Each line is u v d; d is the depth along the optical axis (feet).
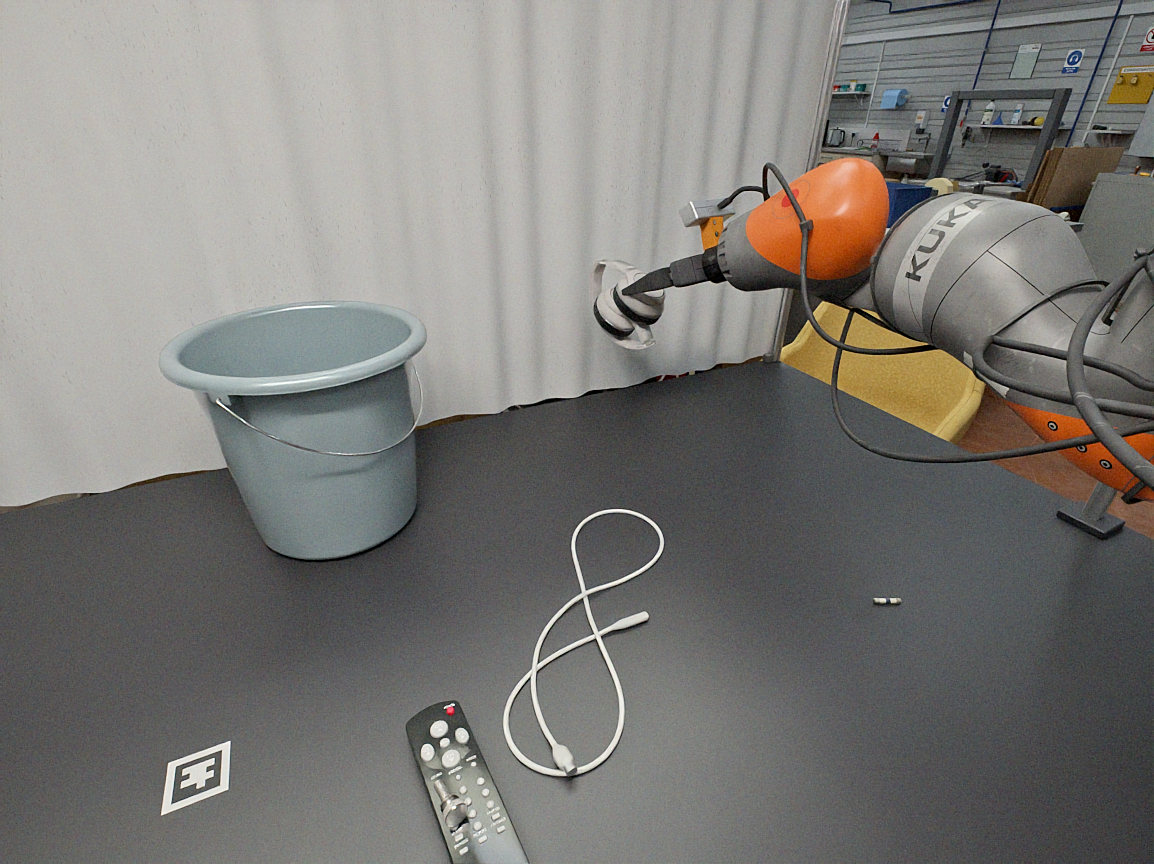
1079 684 1.965
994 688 1.943
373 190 2.805
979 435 8.523
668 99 3.300
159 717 1.787
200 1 2.257
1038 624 2.197
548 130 3.082
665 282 2.633
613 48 3.025
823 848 1.506
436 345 3.336
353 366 1.983
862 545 2.582
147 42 2.245
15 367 2.481
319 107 2.584
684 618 2.185
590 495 2.875
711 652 2.049
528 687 1.908
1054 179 13.099
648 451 3.263
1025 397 1.493
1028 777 1.681
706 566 2.440
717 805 1.594
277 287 2.813
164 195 2.453
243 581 2.304
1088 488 7.341
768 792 1.628
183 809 1.555
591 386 3.957
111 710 1.804
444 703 1.769
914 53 22.882
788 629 2.149
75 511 2.674
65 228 2.367
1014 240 1.509
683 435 3.436
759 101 3.589
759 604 2.256
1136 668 2.028
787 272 2.259
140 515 2.658
